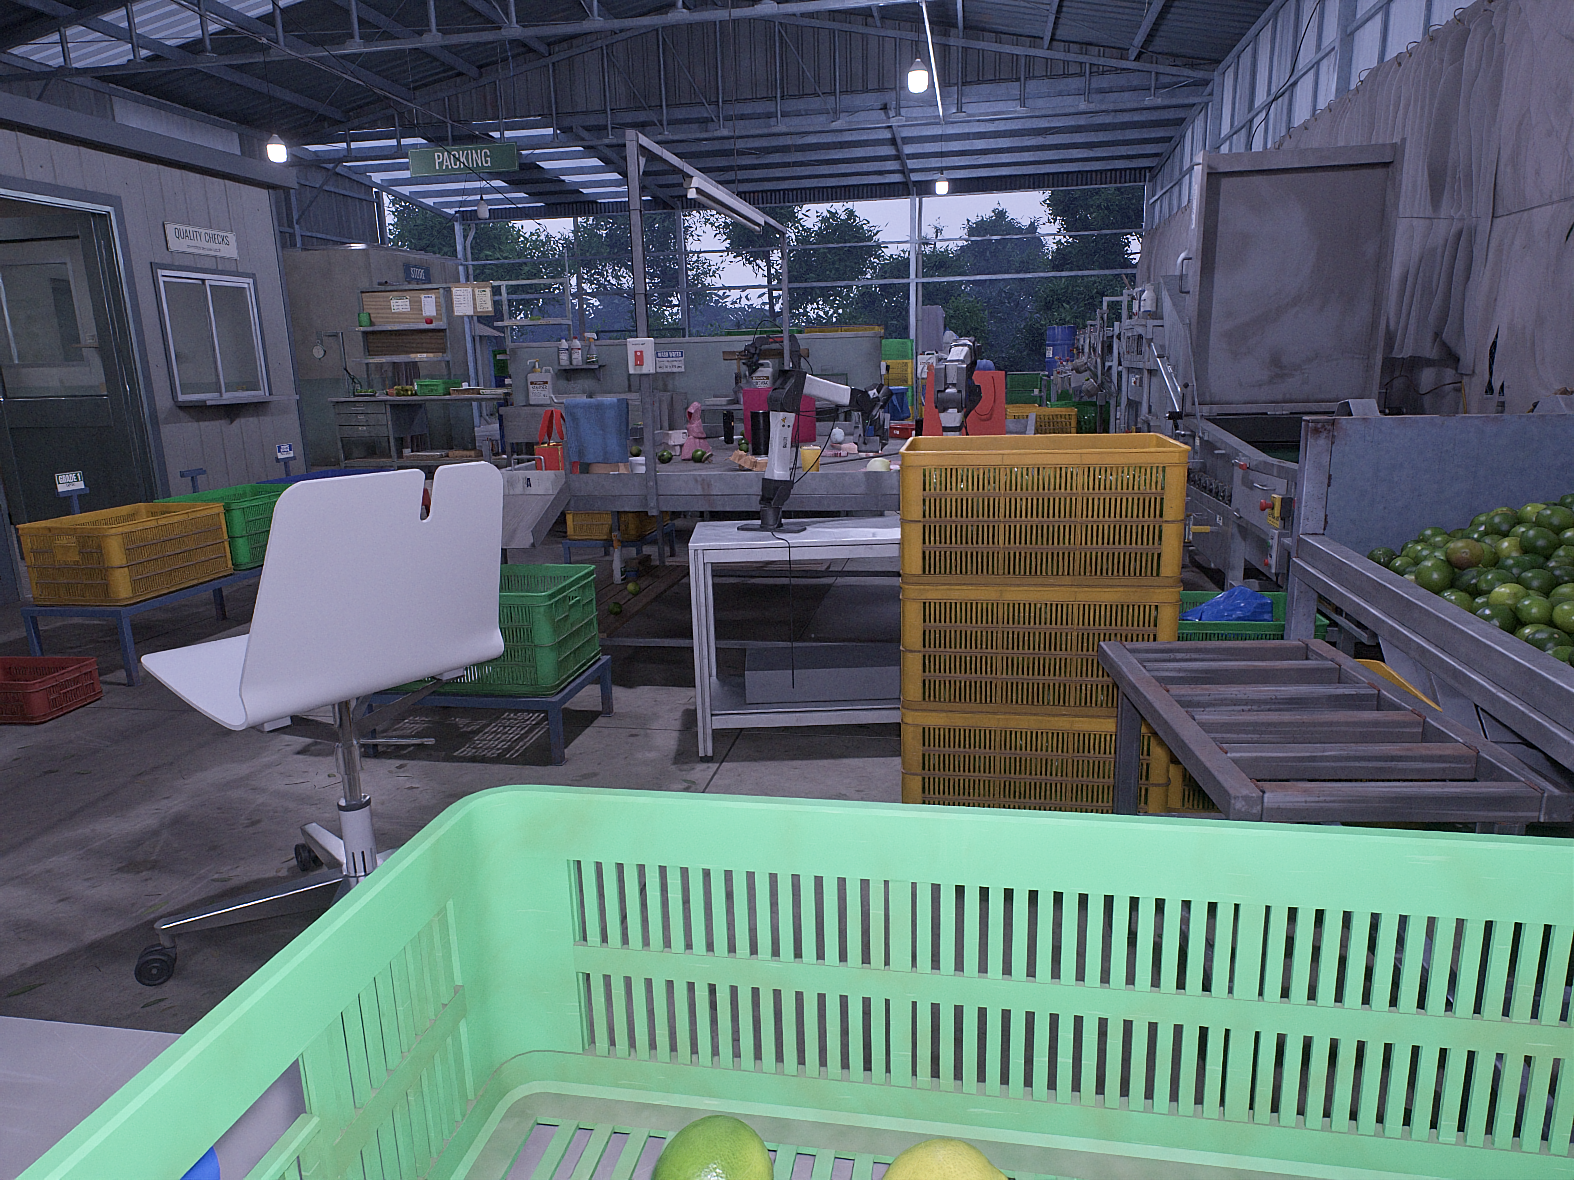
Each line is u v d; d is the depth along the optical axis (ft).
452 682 9.803
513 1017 1.795
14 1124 1.857
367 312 35.977
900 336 91.586
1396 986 6.046
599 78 42.943
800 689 9.793
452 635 6.343
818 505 10.766
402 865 1.474
